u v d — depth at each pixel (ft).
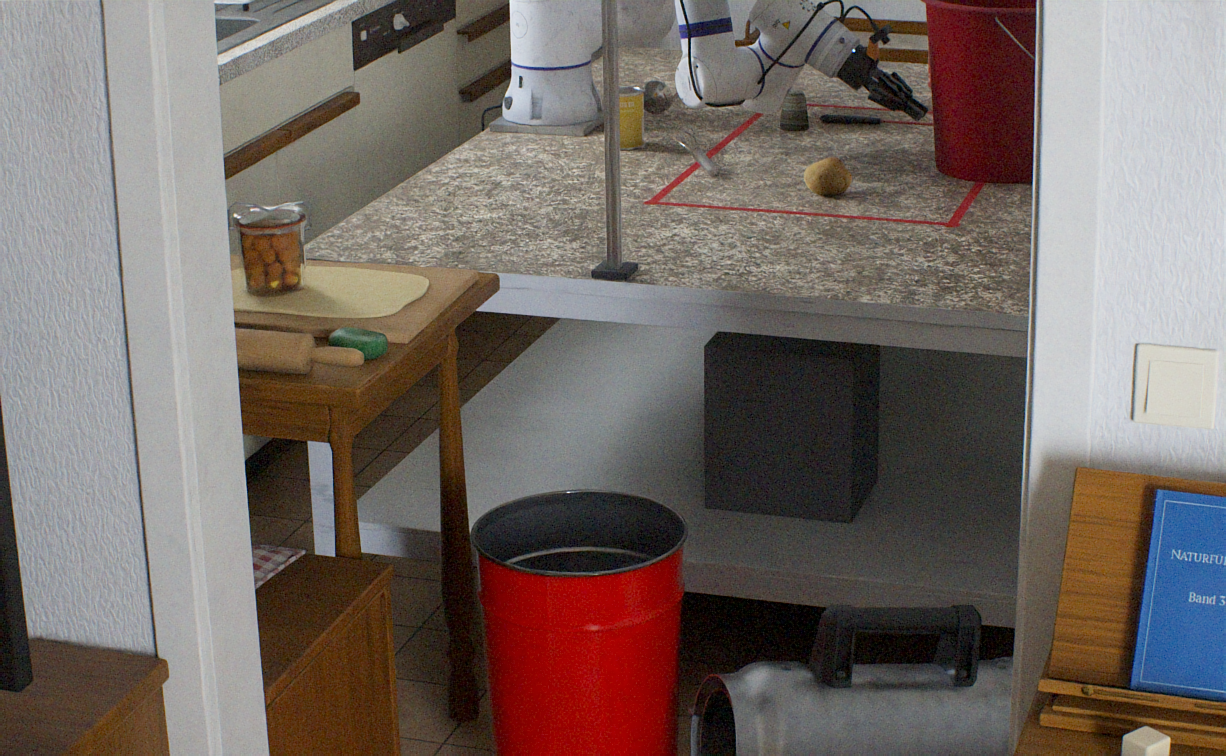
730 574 13.129
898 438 14.831
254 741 9.654
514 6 15.750
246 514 9.429
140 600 9.263
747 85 14.819
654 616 11.328
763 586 13.088
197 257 8.847
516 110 15.879
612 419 15.257
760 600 14.510
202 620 9.191
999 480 14.147
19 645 8.512
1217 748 7.236
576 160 15.176
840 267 12.917
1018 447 14.638
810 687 10.775
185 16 8.575
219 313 9.061
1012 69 14.190
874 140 15.524
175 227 8.676
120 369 8.949
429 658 13.864
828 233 13.530
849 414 13.388
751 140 15.573
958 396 15.508
